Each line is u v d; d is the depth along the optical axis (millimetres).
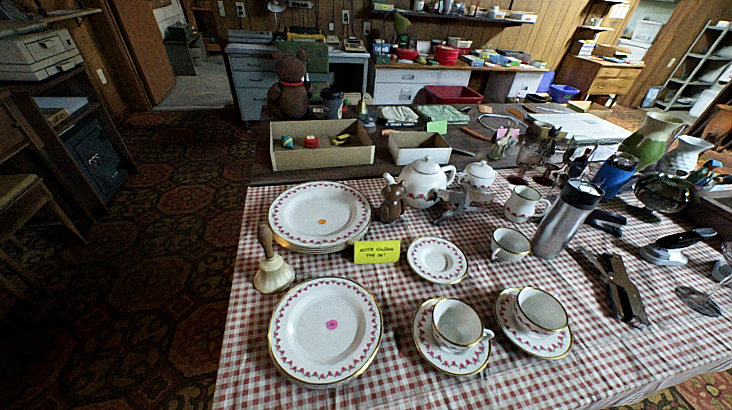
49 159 1368
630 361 509
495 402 440
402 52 2844
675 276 682
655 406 1121
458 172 1009
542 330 483
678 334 559
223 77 4035
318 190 784
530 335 527
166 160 2230
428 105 1534
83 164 1597
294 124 1064
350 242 639
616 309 589
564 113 1611
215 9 2548
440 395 442
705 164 907
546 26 3404
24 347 1106
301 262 625
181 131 2635
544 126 1346
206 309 1289
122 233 1604
